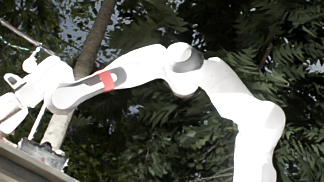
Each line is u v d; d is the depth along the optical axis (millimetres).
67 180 929
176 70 1348
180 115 7443
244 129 1228
